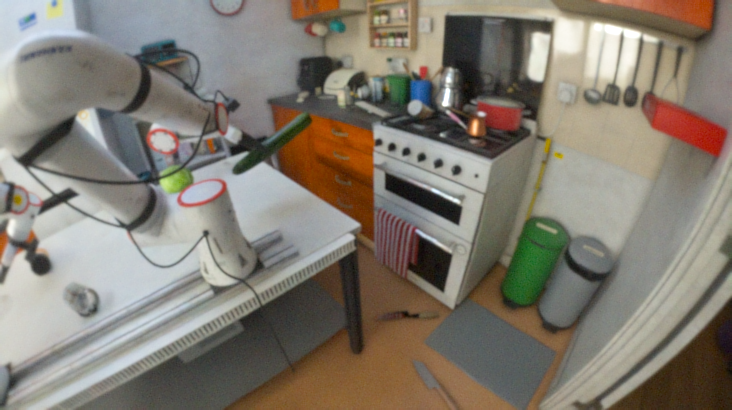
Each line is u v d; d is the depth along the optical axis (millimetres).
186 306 538
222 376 905
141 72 269
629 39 717
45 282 570
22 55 122
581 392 711
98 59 191
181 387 837
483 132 1043
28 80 134
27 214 462
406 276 1430
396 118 1369
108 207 373
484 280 1613
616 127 919
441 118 1306
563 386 791
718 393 589
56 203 843
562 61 991
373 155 1404
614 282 952
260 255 732
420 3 1390
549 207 1340
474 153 994
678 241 431
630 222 1002
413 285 1616
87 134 291
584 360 785
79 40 167
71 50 160
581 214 1205
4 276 412
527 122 1194
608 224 1100
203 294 571
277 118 2080
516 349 1191
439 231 1222
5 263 404
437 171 1106
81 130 276
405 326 1378
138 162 1535
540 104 1164
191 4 1336
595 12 734
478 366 1144
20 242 464
